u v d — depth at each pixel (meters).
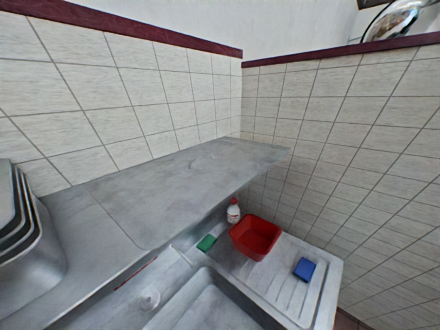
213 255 0.823
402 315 0.855
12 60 0.255
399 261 0.704
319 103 0.572
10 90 0.265
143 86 0.414
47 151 0.327
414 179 0.524
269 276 0.722
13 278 0.146
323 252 0.813
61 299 0.171
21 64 0.263
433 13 1.306
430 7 1.268
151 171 0.427
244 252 0.794
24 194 0.198
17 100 0.274
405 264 0.695
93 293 0.177
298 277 0.710
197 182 0.367
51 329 0.156
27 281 0.156
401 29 1.369
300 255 0.809
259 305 0.623
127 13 0.342
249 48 0.671
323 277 0.711
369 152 0.559
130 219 0.270
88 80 0.331
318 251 0.820
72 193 0.357
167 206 0.293
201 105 0.586
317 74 0.532
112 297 0.563
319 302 0.625
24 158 0.307
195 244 0.880
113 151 0.421
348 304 1.087
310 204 0.834
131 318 0.598
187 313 0.807
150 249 0.220
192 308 0.825
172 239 0.250
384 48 0.413
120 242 0.235
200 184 0.359
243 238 0.905
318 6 0.991
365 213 0.683
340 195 0.708
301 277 0.695
